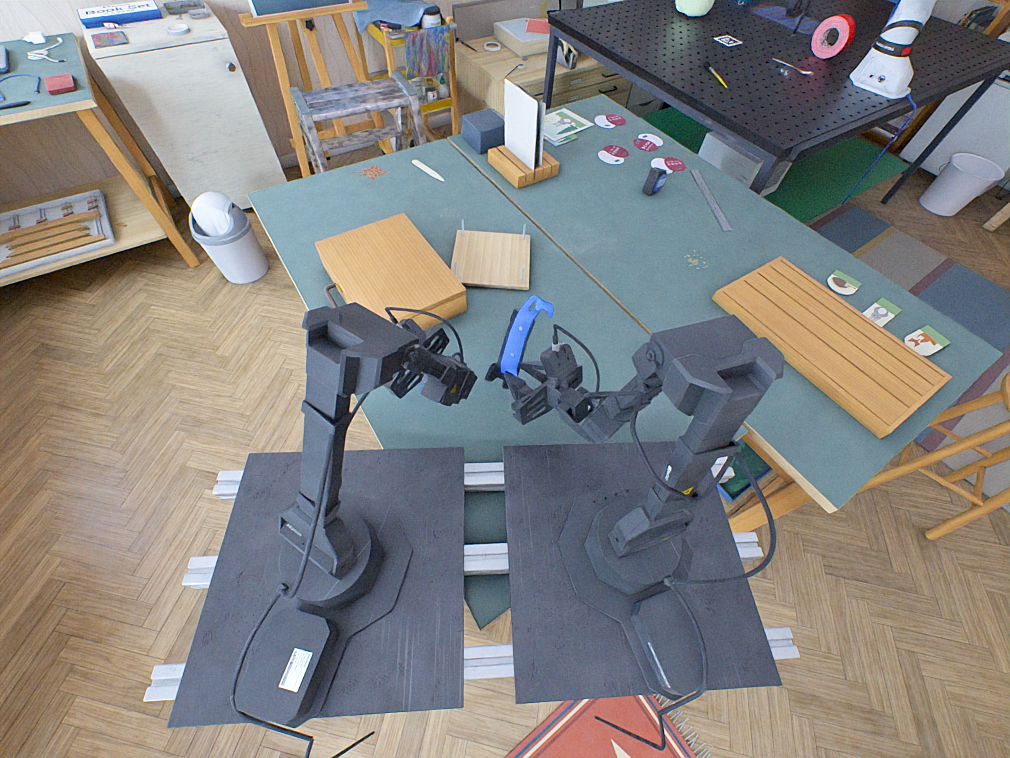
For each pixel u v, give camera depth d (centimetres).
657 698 124.8
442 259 112.7
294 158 260.3
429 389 64.9
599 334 101.1
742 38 192.5
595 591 65.5
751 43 189.7
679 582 58.6
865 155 258.1
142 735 114.9
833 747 120.5
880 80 166.6
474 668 60.6
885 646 134.9
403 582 65.7
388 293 95.0
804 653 132.8
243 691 53.2
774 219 129.5
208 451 159.6
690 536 71.6
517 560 68.2
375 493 73.1
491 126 137.2
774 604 140.1
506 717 120.7
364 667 59.6
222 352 184.5
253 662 54.9
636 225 124.6
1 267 174.9
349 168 133.5
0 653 123.2
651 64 172.1
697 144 255.7
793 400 93.4
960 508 161.4
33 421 162.9
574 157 143.3
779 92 163.4
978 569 149.3
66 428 162.0
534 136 122.3
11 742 112.9
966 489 165.8
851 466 85.3
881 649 134.4
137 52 166.4
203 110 189.7
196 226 192.0
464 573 69.6
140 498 149.0
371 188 128.4
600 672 60.6
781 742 120.6
